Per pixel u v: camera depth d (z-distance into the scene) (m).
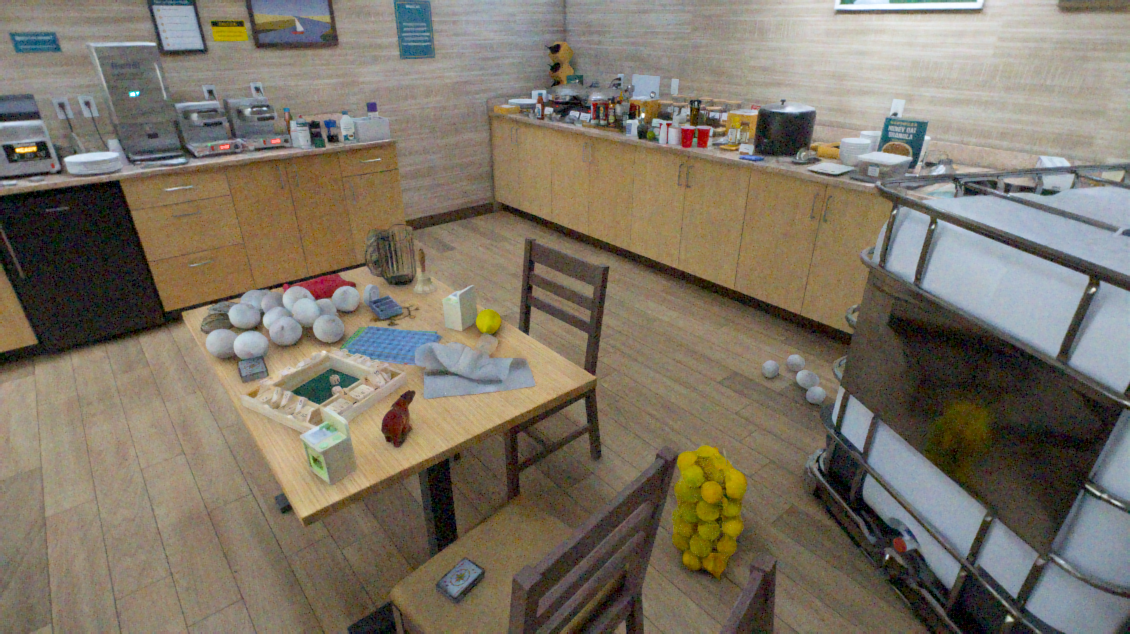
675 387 2.927
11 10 3.119
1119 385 1.202
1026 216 1.599
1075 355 1.279
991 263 1.468
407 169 4.863
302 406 1.424
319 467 1.259
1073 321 1.254
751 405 2.792
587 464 2.421
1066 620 1.387
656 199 3.975
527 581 0.907
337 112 4.353
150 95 3.183
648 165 3.940
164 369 3.072
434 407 1.498
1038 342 1.355
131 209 3.169
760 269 3.506
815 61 3.748
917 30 3.276
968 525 1.596
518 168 5.086
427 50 4.618
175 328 3.478
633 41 4.811
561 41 5.386
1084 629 1.374
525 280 2.372
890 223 1.723
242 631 1.760
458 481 2.331
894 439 1.830
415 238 4.903
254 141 3.549
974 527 1.578
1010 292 1.413
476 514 2.176
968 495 1.586
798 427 2.642
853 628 1.771
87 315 3.198
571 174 4.572
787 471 2.385
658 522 1.280
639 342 3.336
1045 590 1.407
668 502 2.231
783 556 2.008
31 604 1.841
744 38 4.069
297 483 1.253
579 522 2.143
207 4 3.640
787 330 3.464
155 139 3.418
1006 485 1.433
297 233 3.774
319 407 1.415
